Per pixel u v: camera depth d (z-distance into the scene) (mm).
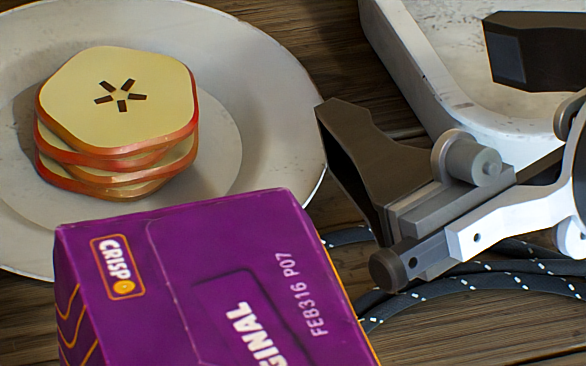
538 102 787
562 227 517
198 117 726
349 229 715
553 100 789
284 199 430
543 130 690
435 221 498
